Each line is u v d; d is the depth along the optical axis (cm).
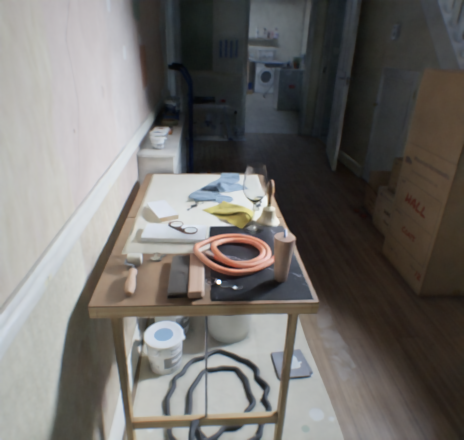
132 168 166.9
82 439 98.5
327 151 492.5
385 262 254.4
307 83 567.8
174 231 122.0
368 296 219.1
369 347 182.0
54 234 80.3
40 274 70.3
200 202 148.9
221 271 101.7
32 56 70.2
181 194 155.8
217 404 150.5
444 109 195.7
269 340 183.8
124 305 90.0
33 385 70.4
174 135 212.6
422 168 215.8
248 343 181.6
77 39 95.0
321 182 398.6
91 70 106.8
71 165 90.6
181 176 176.7
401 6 330.2
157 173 179.6
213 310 92.3
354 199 357.3
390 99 350.2
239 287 96.7
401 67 330.3
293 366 167.9
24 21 67.1
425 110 212.6
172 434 136.6
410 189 228.4
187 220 133.6
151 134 190.2
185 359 171.2
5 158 60.7
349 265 249.5
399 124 334.1
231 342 180.3
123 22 148.9
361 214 325.2
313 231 293.3
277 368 166.4
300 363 169.6
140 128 181.9
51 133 78.9
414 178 224.0
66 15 87.5
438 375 167.7
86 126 102.2
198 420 113.6
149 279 100.1
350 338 187.2
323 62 544.6
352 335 189.2
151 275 101.8
